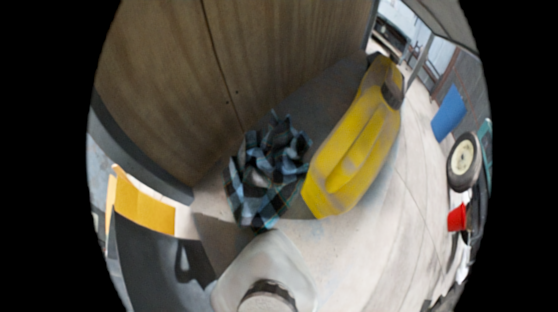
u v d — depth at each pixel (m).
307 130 0.443
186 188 0.302
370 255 0.441
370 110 0.164
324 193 0.199
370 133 0.128
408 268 0.350
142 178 0.123
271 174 0.331
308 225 0.323
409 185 0.575
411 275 0.319
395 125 0.146
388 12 1.010
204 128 0.310
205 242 0.280
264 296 0.051
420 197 0.531
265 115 0.465
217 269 0.252
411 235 0.438
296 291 0.071
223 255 0.273
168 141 0.217
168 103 0.177
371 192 0.357
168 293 0.075
